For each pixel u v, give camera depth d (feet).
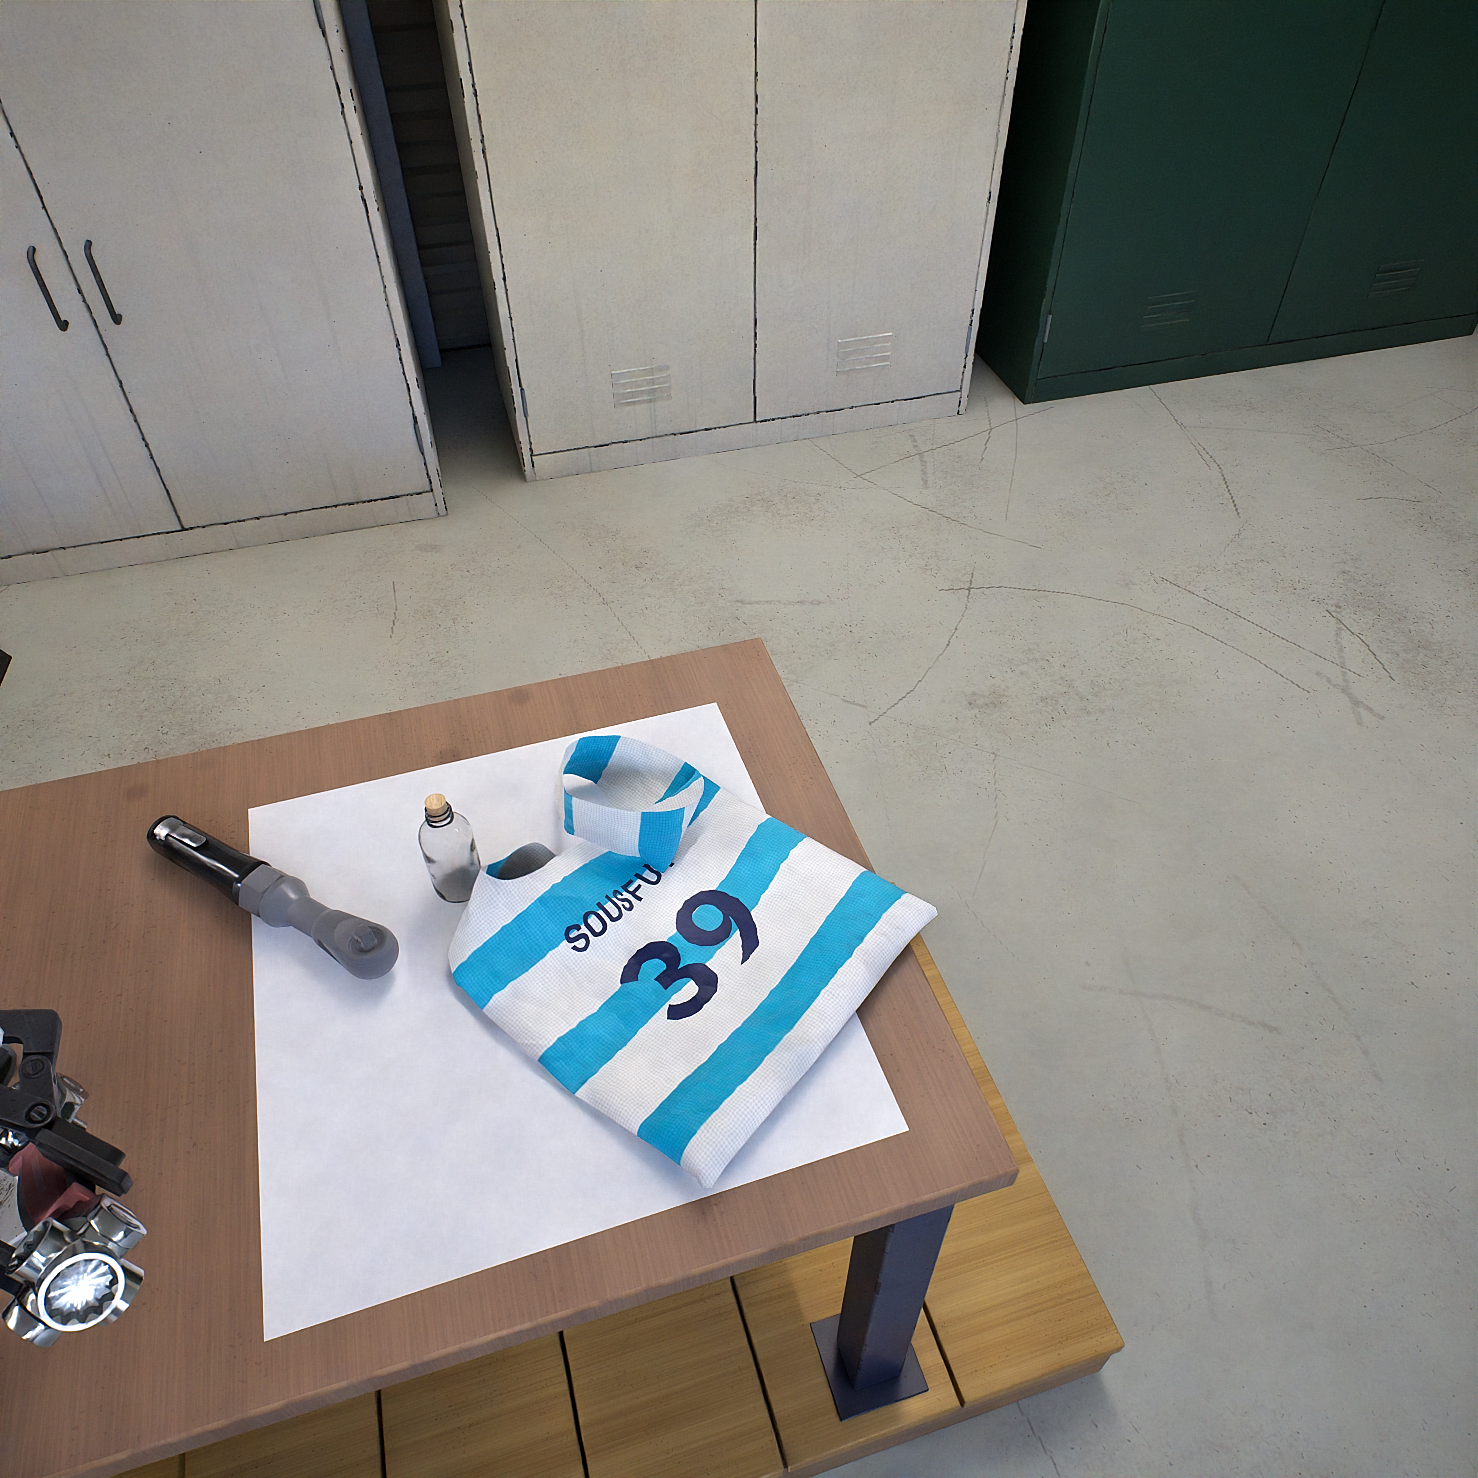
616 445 7.812
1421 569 7.119
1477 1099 4.627
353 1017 2.664
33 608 6.862
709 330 7.418
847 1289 3.284
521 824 3.078
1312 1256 4.193
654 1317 3.720
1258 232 8.077
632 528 7.438
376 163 7.853
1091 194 7.512
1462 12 7.359
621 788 3.153
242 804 3.131
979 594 6.948
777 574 7.090
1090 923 5.238
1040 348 8.238
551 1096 2.524
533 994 2.661
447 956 2.782
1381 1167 4.428
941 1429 3.801
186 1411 2.090
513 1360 3.630
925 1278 2.958
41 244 5.800
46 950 2.797
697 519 7.509
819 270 7.344
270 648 6.601
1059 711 6.225
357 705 6.264
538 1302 2.222
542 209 6.604
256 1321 2.198
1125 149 7.360
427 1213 2.343
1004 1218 3.944
